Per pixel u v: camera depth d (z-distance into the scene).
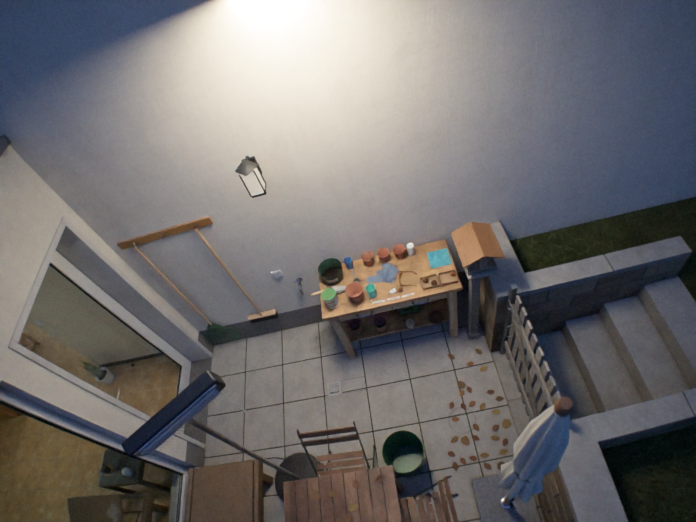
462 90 2.328
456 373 3.523
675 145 2.758
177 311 3.822
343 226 3.143
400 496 3.060
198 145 2.454
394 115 2.427
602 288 2.909
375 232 3.231
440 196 2.989
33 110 2.124
